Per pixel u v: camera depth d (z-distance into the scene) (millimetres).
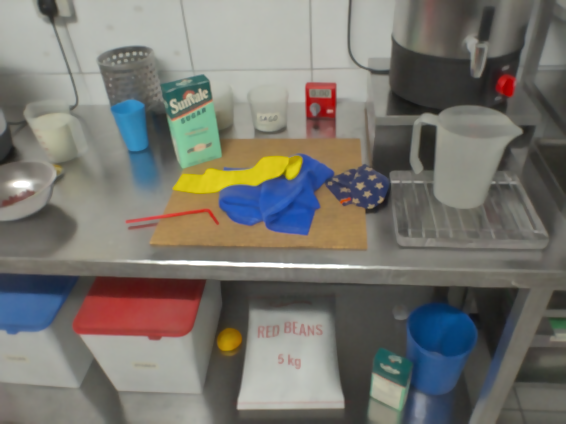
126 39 1177
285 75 1201
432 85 846
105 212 904
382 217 850
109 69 1045
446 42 792
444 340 1328
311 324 1354
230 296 1587
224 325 1493
